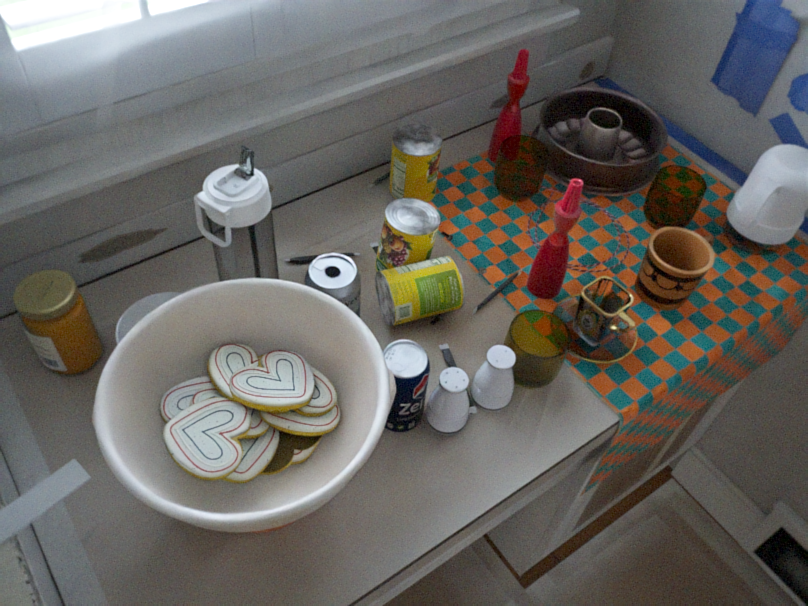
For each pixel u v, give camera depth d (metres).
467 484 0.861
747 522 1.614
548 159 1.216
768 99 1.178
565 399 0.946
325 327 0.801
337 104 1.028
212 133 0.942
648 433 1.083
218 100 0.947
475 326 1.013
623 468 1.321
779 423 1.441
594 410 0.938
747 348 1.097
